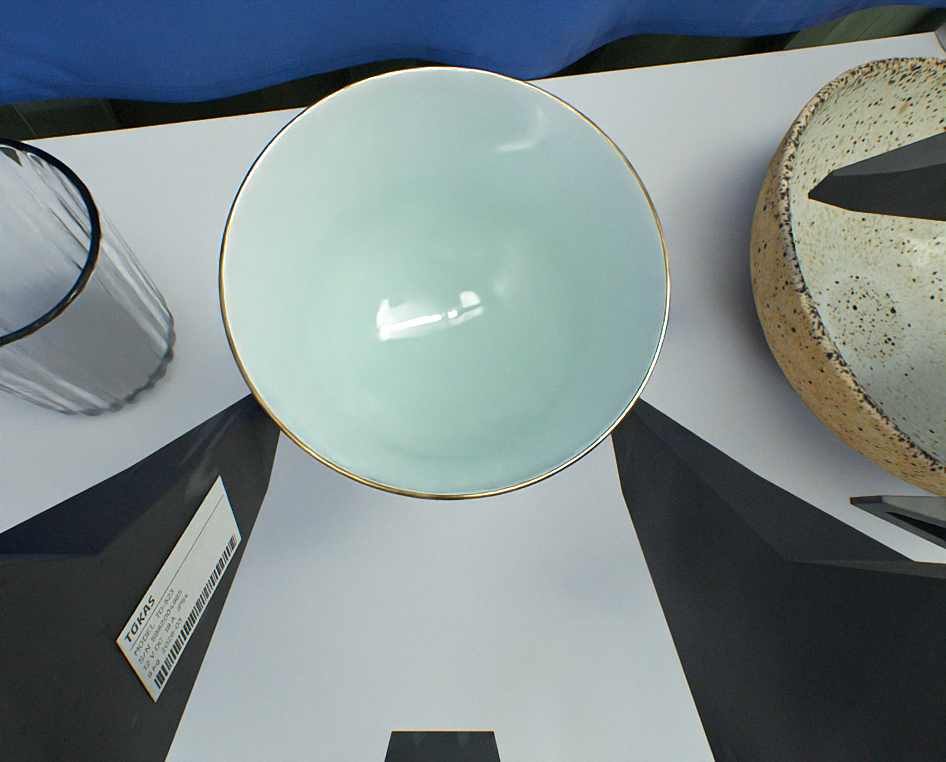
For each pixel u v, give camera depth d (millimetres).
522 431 138
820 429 319
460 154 136
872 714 61
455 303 164
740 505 84
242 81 297
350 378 149
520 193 141
